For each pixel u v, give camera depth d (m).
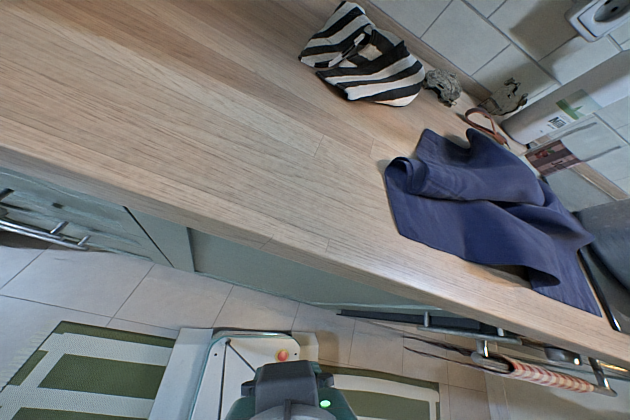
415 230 0.193
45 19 0.138
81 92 0.127
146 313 0.787
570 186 0.473
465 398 1.172
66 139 0.112
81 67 0.134
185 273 0.892
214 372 0.619
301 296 0.746
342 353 1.010
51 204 0.331
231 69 0.191
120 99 0.135
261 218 0.139
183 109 0.151
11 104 0.109
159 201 0.120
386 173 0.213
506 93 0.438
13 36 0.125
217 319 0.867
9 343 0.632
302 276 0.428
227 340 0.647
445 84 0.374
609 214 0.352
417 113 0.318
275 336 0.737
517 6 0.365
